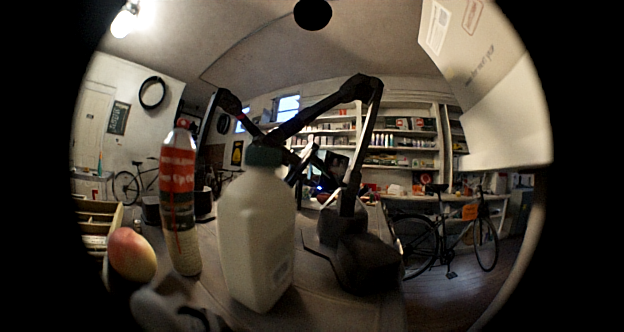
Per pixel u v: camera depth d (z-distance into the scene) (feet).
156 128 5.590
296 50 5.877
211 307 0.242
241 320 0.237
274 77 8.399
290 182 1.220
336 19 3.769
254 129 1.894
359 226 0.890
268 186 0.407
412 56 4.685
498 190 2.933
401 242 4.829
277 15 3.625
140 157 4.576
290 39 5.094
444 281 1.905
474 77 0.269
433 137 5.369
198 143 1.207
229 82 8.584
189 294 0.247
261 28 4.205
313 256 0.803
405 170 5.994
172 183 0.379
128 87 2.752
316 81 8.660
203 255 0.554
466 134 0.459
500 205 2.152
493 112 0.216
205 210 1.118
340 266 0.654
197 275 0.382
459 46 0.258
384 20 3.257
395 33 3.730
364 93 1.142
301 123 1.134
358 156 1.049
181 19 2.206
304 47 5.643
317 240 0.990
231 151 11.448
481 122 0.313
